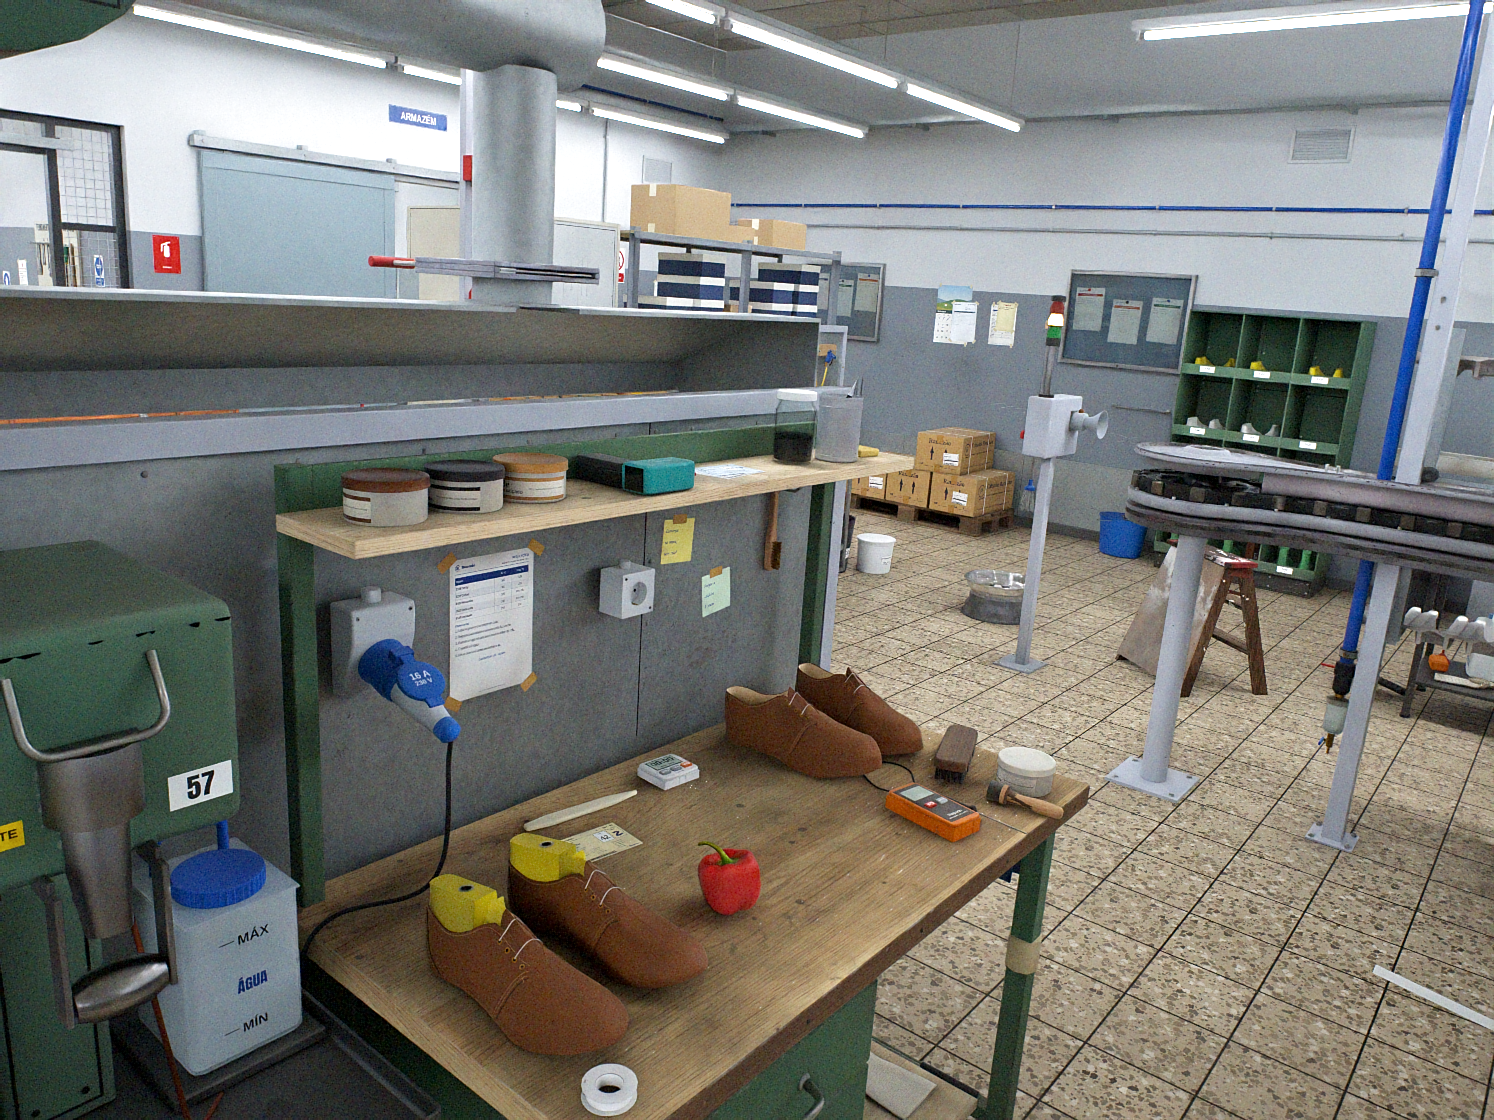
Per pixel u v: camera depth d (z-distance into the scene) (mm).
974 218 8172
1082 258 7695
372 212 7085
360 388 1779
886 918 1387
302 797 1289
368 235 7096
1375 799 3851
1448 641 3449
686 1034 1146
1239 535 3432
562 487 1361
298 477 1204
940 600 6078
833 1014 1325
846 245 8921
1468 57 2989
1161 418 7507
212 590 1233
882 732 1858
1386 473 3268
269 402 1663
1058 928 2917
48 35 1038
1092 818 3569
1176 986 2693
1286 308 6905
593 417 1612
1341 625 6112
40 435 1047
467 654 1540
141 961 860
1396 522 3227
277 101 6514
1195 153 7115
